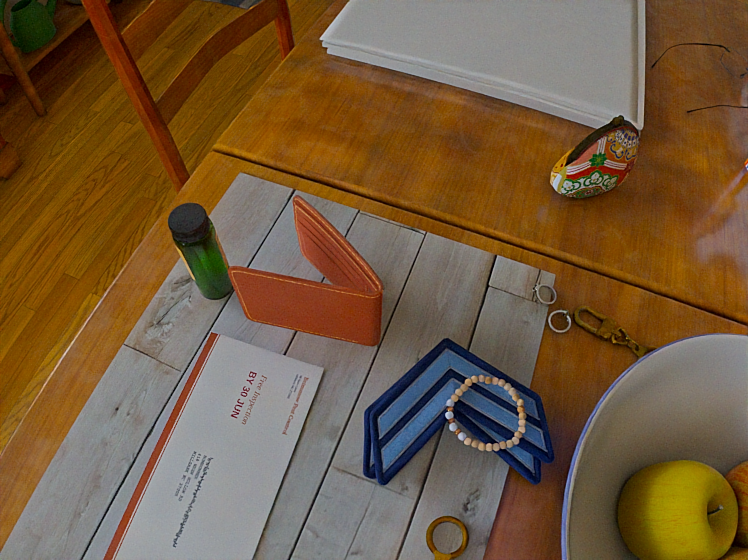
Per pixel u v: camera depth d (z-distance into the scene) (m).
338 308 0.381
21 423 0.380
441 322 0.443
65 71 1.805
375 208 0.511
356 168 0.536
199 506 0.352
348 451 0.381
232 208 0.503
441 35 0.632
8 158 1.474
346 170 0.534
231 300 0.448
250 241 0.482
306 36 0.665
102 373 0.408
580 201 0.522
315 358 0.421
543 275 0.471
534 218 0.508
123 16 2.011
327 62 0.634
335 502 0.361
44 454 0.368
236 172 0.532
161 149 0.773
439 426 0.373
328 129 0.567
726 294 0.466
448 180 0.531
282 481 0.367
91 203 1.455
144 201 1.463
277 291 0.379
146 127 0.736
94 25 0.596
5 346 1.197
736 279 0.476
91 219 1.423
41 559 0.323
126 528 0.340
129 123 1.643
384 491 0.366
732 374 0.357
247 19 0.873
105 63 1.827
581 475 0.320
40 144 1.588
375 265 0.472
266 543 0.343
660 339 0.441
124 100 1.707
